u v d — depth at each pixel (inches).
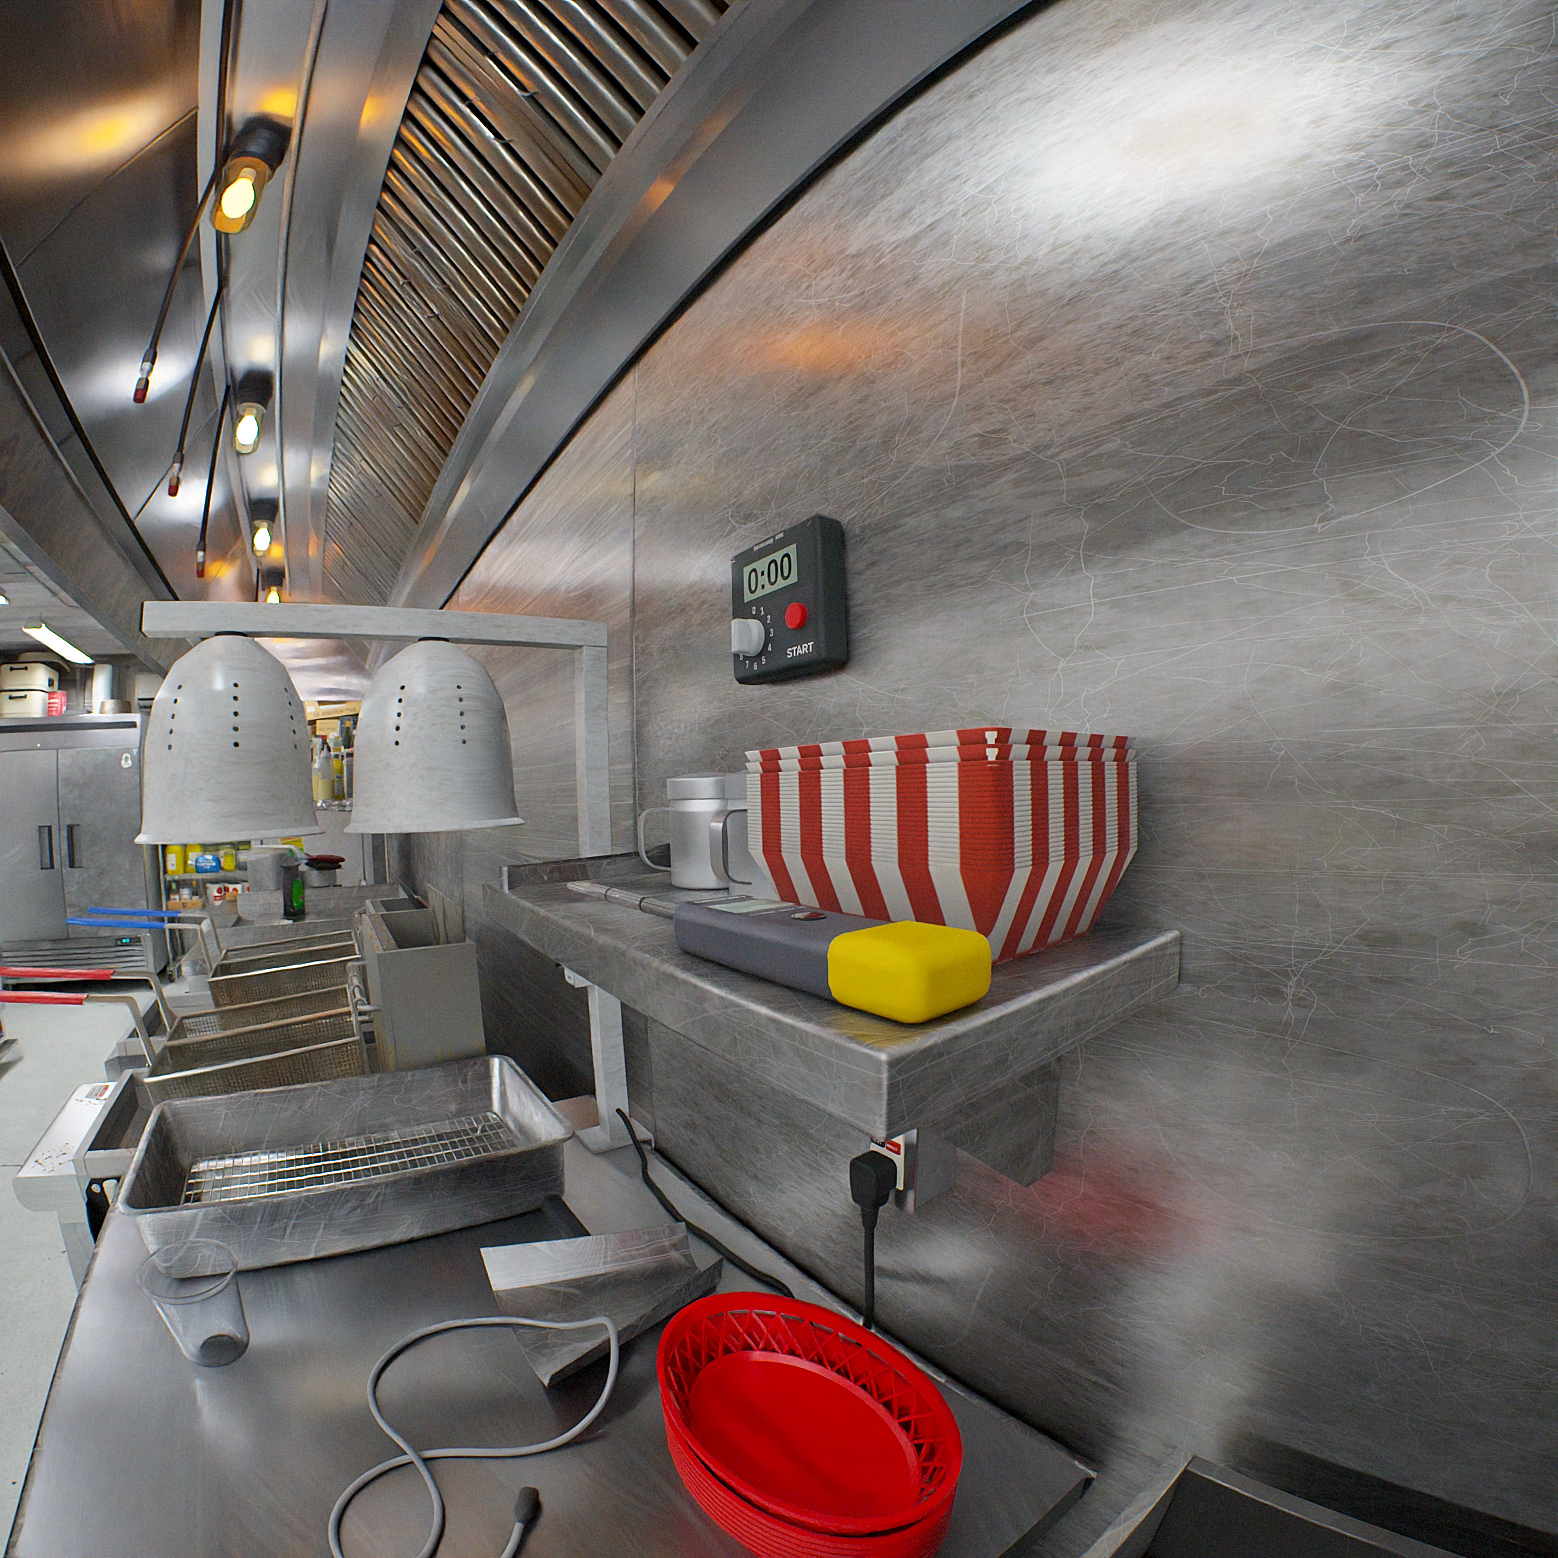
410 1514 11.85
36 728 139.08
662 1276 24.37
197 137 27.26
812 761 14.94
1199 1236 12.98
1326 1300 10.19
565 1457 15.02
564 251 34.68
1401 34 5.73
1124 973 12.19
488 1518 12.30
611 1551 11.76
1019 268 15.77
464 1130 36.57
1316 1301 10.38
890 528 20.78
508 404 49.20
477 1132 35.93
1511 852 8.28
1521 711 8.04
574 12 21.11
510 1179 27.88
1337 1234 10.33
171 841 21.82
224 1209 20.49
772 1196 27.45
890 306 19.90
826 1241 24.51
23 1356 32.73
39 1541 6.01
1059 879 12.39
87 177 20.69
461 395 53.21
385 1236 24.50
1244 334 11.35
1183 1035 13.81
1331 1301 10.09
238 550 106.22
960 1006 9.77
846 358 21.82
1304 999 11.59
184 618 24.17
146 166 24.93
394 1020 36.53
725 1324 17.60
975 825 11.36
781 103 20.54
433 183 34.98
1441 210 6.96
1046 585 16.46
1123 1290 14.44
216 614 25.02
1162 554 13.85
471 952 39.36
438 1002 38.10
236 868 192.19
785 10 17.98
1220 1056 13.05
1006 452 17.03
